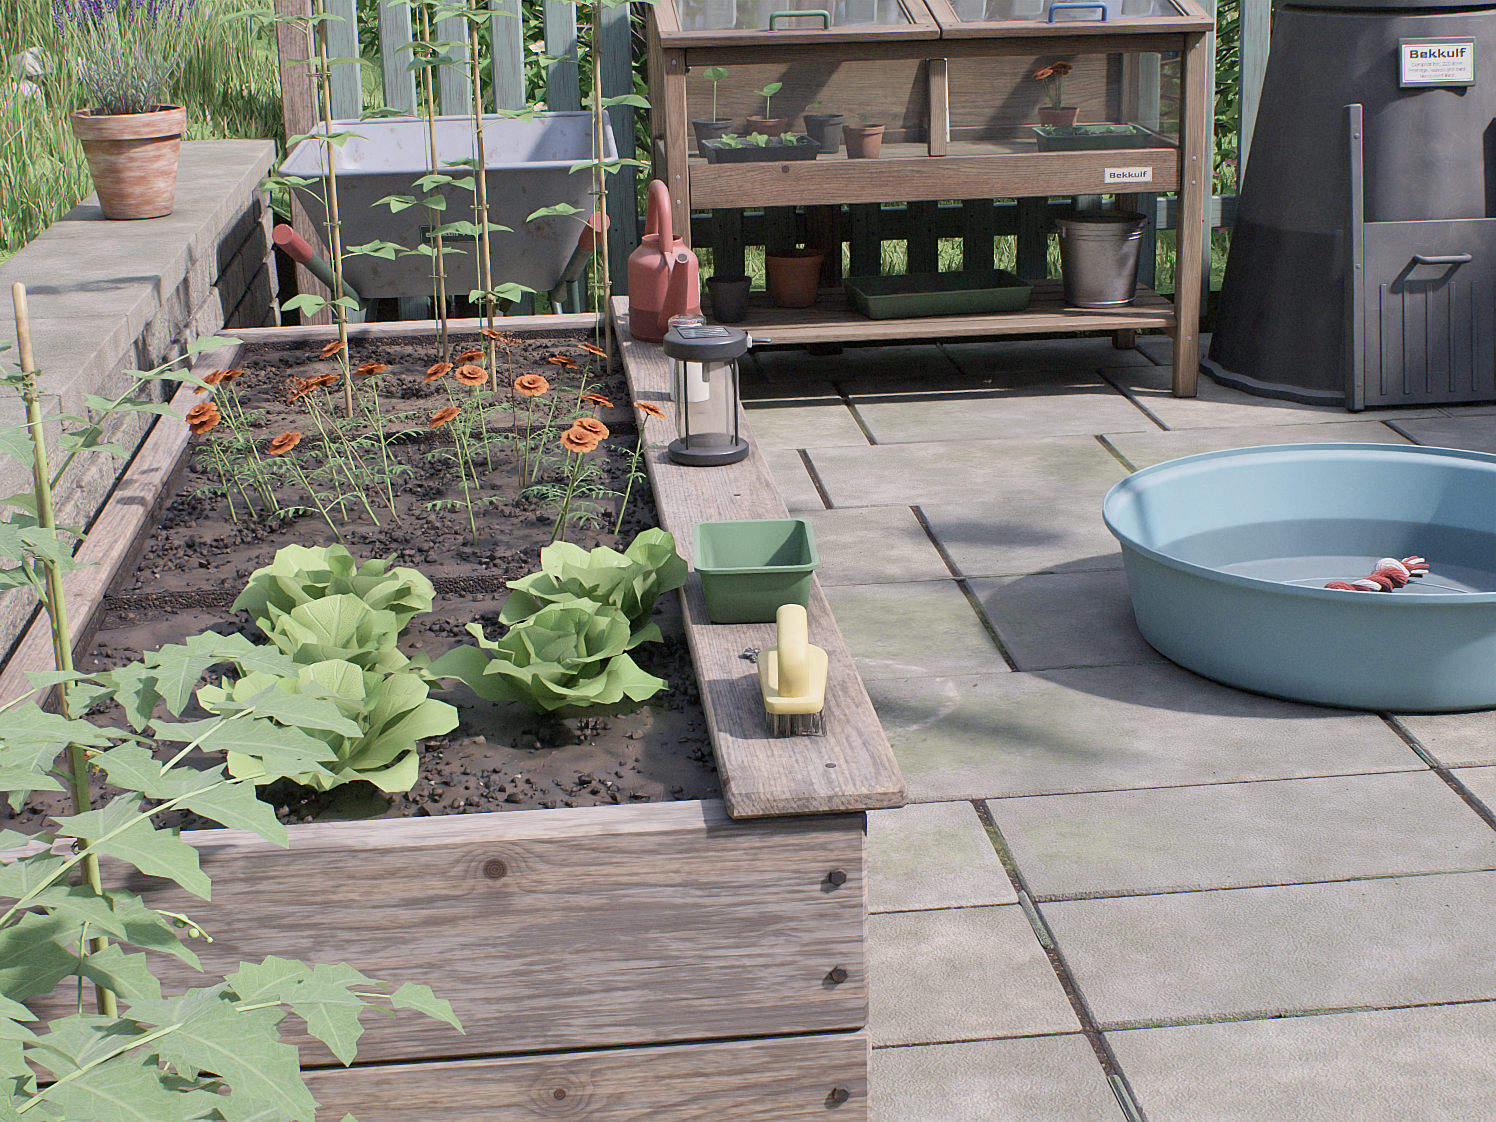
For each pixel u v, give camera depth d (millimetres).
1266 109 4934
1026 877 2642
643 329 3524
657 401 3142
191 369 3544
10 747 1148
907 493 4239
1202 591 3167
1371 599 3002
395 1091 1871
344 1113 1872
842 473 4388
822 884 1856
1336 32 4737
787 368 5297
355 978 1594
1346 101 4735
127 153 3964
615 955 1856
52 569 1463
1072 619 3524
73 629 2345
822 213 5329
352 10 5103
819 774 1853
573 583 2321
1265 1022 2299
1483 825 2746
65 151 4886
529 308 5334
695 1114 1905
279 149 5848
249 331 3825
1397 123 4703
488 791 1973
